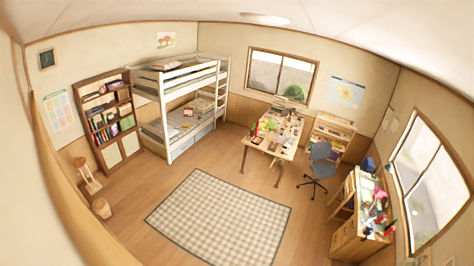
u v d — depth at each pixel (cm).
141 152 333.4
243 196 266.6
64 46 156.2
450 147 62.9
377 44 102.6
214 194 266.4
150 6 99.1
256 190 279.0
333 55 272.1
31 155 32.1
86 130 224.5
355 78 265.9
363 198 171.2
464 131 43.5
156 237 191.4
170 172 298.4
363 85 261.7
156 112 374.3
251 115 424.4
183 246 186.2
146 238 187.0
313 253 177.4
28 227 9.5
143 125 308.1
